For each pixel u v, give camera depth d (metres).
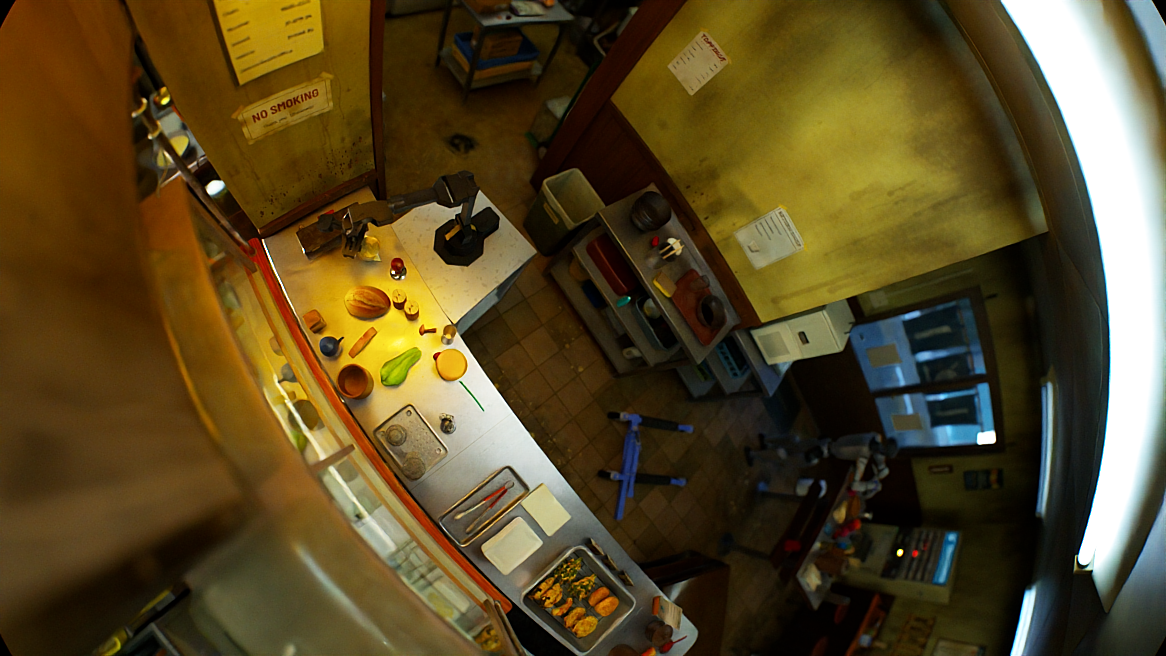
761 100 1.124
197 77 0.333
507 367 2.163
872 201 1.021
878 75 0.756
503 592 1.012
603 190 2.061
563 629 1.047
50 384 0.052
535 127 2.513
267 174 0.708
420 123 2.216
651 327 1.927
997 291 1.457
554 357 2.308
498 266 1.437
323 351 0.878
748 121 1.218
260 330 0.556
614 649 1.093
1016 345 1.437
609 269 1.928
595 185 2.083
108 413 0.093
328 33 0.491
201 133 0.439
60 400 0.057
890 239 1.035
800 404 3.358
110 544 0.056
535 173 2.387
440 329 1.124
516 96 2.626
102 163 0.123
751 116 1.195
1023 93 0.300
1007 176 0.579
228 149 0.537
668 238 1.782
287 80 0.519
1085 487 0.335
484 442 1.110
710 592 1.937
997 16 0.214
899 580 2.104
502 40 2.083
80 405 0.071
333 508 0.396
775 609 2.724
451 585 0.659
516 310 2.263
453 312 1.321
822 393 3.187
